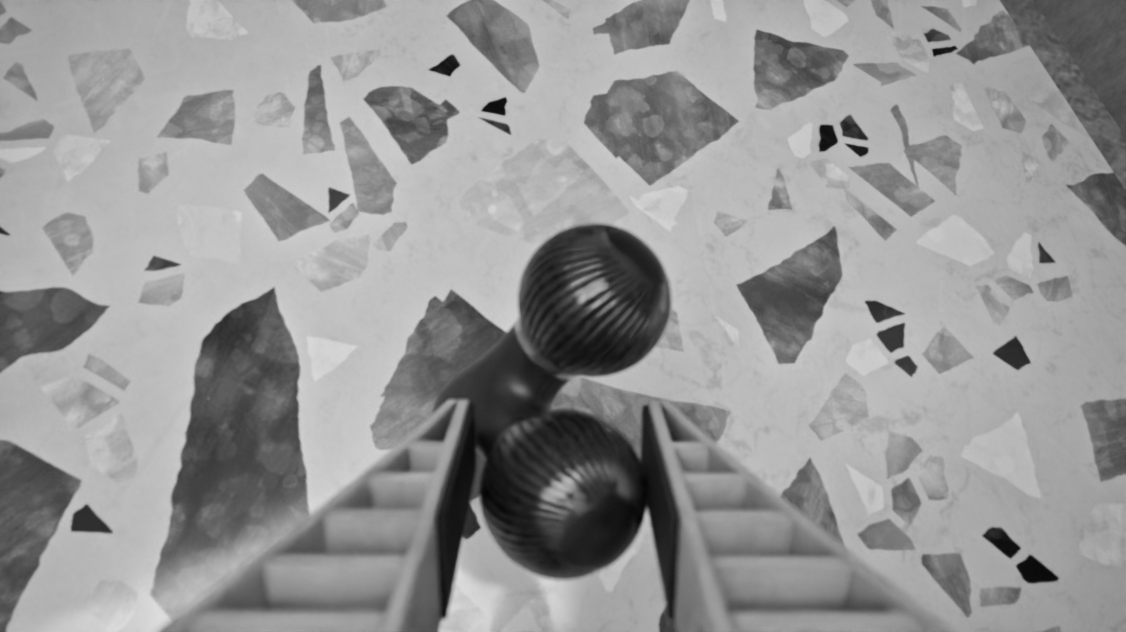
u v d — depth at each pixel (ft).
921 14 1.258
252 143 1.038
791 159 1.139
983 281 1.117
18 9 1.056
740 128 1.145
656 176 1.102
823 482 0.994
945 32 1.252
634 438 0.980
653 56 1.165
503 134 1.091
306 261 0.997
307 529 0.358
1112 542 1.018
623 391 0.997
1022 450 1.043
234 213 1.005
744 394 1.017
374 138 1.064
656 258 0.498
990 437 1.043
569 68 1.139
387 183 1.045
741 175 1.120
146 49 1.061
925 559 0.979
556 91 1.124
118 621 0.844
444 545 0.378
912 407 1.042
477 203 1.053
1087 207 1.181
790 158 1.140
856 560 0.334
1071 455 1.050
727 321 1.046
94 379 0.919
